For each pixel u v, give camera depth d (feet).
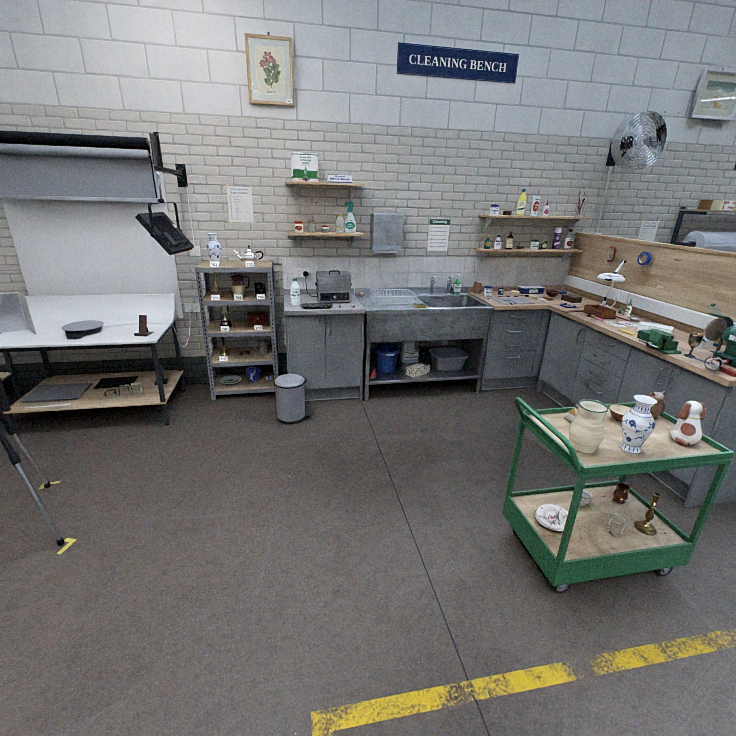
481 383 13.690
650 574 7.231
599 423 5.909
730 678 5.676
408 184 12.750
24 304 10.458
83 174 10.772
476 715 5.193
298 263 12.981
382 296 13.292
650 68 12.796
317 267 13.136
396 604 6.575
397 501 8.793
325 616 6.358
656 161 13.948
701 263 10.083
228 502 8.632
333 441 10.863
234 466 9.767
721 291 9.651
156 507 8.442
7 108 10.304
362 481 9.377
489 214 13.259
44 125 10.563
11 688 5.338
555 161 13.327
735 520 8.525
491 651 5.931
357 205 12.689
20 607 6.366
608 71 12.602
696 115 13.469
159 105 10.849
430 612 6.464
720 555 7.663
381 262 13.458
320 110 11.571
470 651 5.923
